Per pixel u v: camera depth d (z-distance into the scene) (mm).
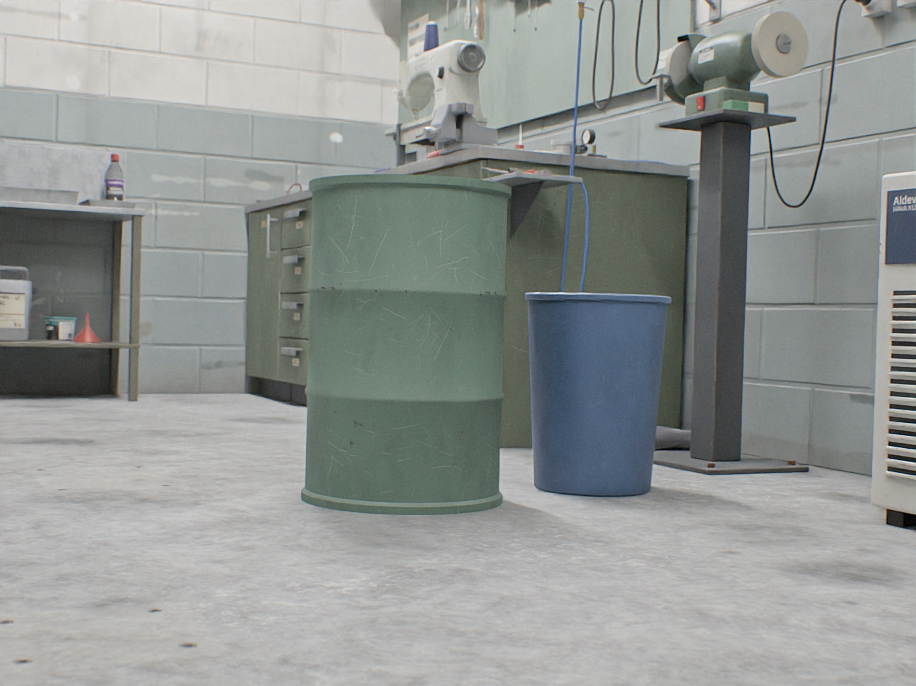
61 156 4869
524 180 3113
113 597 1457
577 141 3596
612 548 1866
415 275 2128
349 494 2156
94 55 4933
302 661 1210
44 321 4877
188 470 2646
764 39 2807
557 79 4188
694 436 3034
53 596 1454
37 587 1498
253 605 1437
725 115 2885
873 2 2847
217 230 5170
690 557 1811
